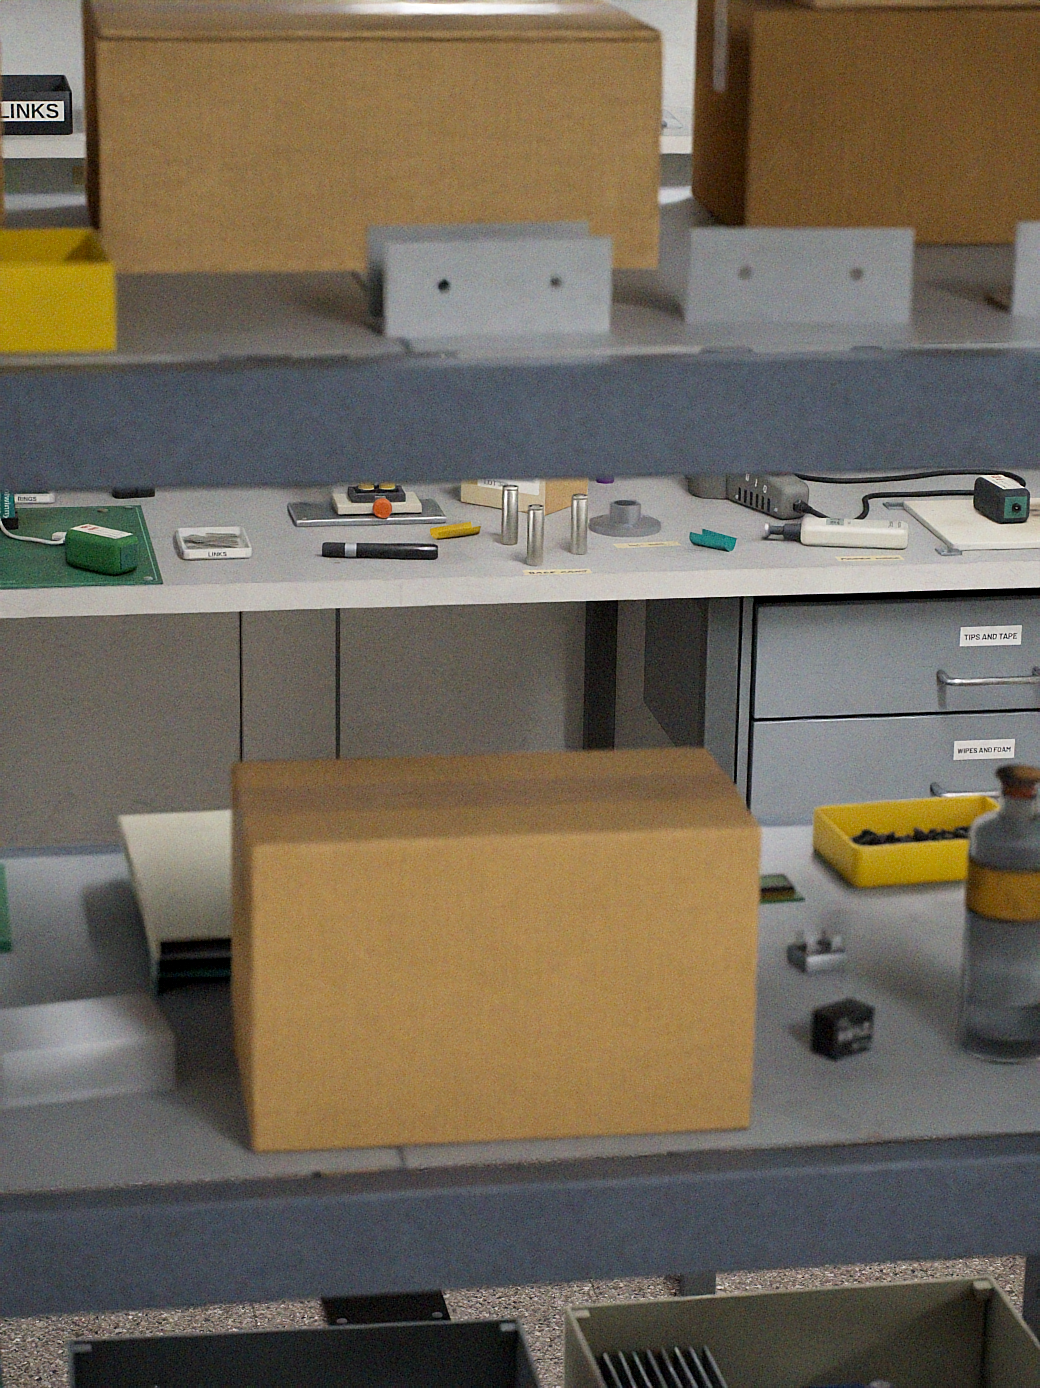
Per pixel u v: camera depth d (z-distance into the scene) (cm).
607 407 175.6
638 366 175.3
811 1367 254.1
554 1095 191.8
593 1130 192.8
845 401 177.7
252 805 191.1
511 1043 190.4
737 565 374.7
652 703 428.8
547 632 450.7
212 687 445.1
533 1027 190.4
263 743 448.4
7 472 171.3
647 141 198.8
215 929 210.8
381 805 191.5
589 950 189.6
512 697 452.4
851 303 185.4
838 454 178.4
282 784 194.8
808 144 207.5
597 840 187.8
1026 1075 202.7
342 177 196.7
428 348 177.0
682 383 175.9
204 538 379.5
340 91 195.3
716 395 176.4
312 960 187.3
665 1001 191.2
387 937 187.6
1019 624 384.6
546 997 190.0
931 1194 191.8
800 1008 212.1
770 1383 253.8
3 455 171.0
